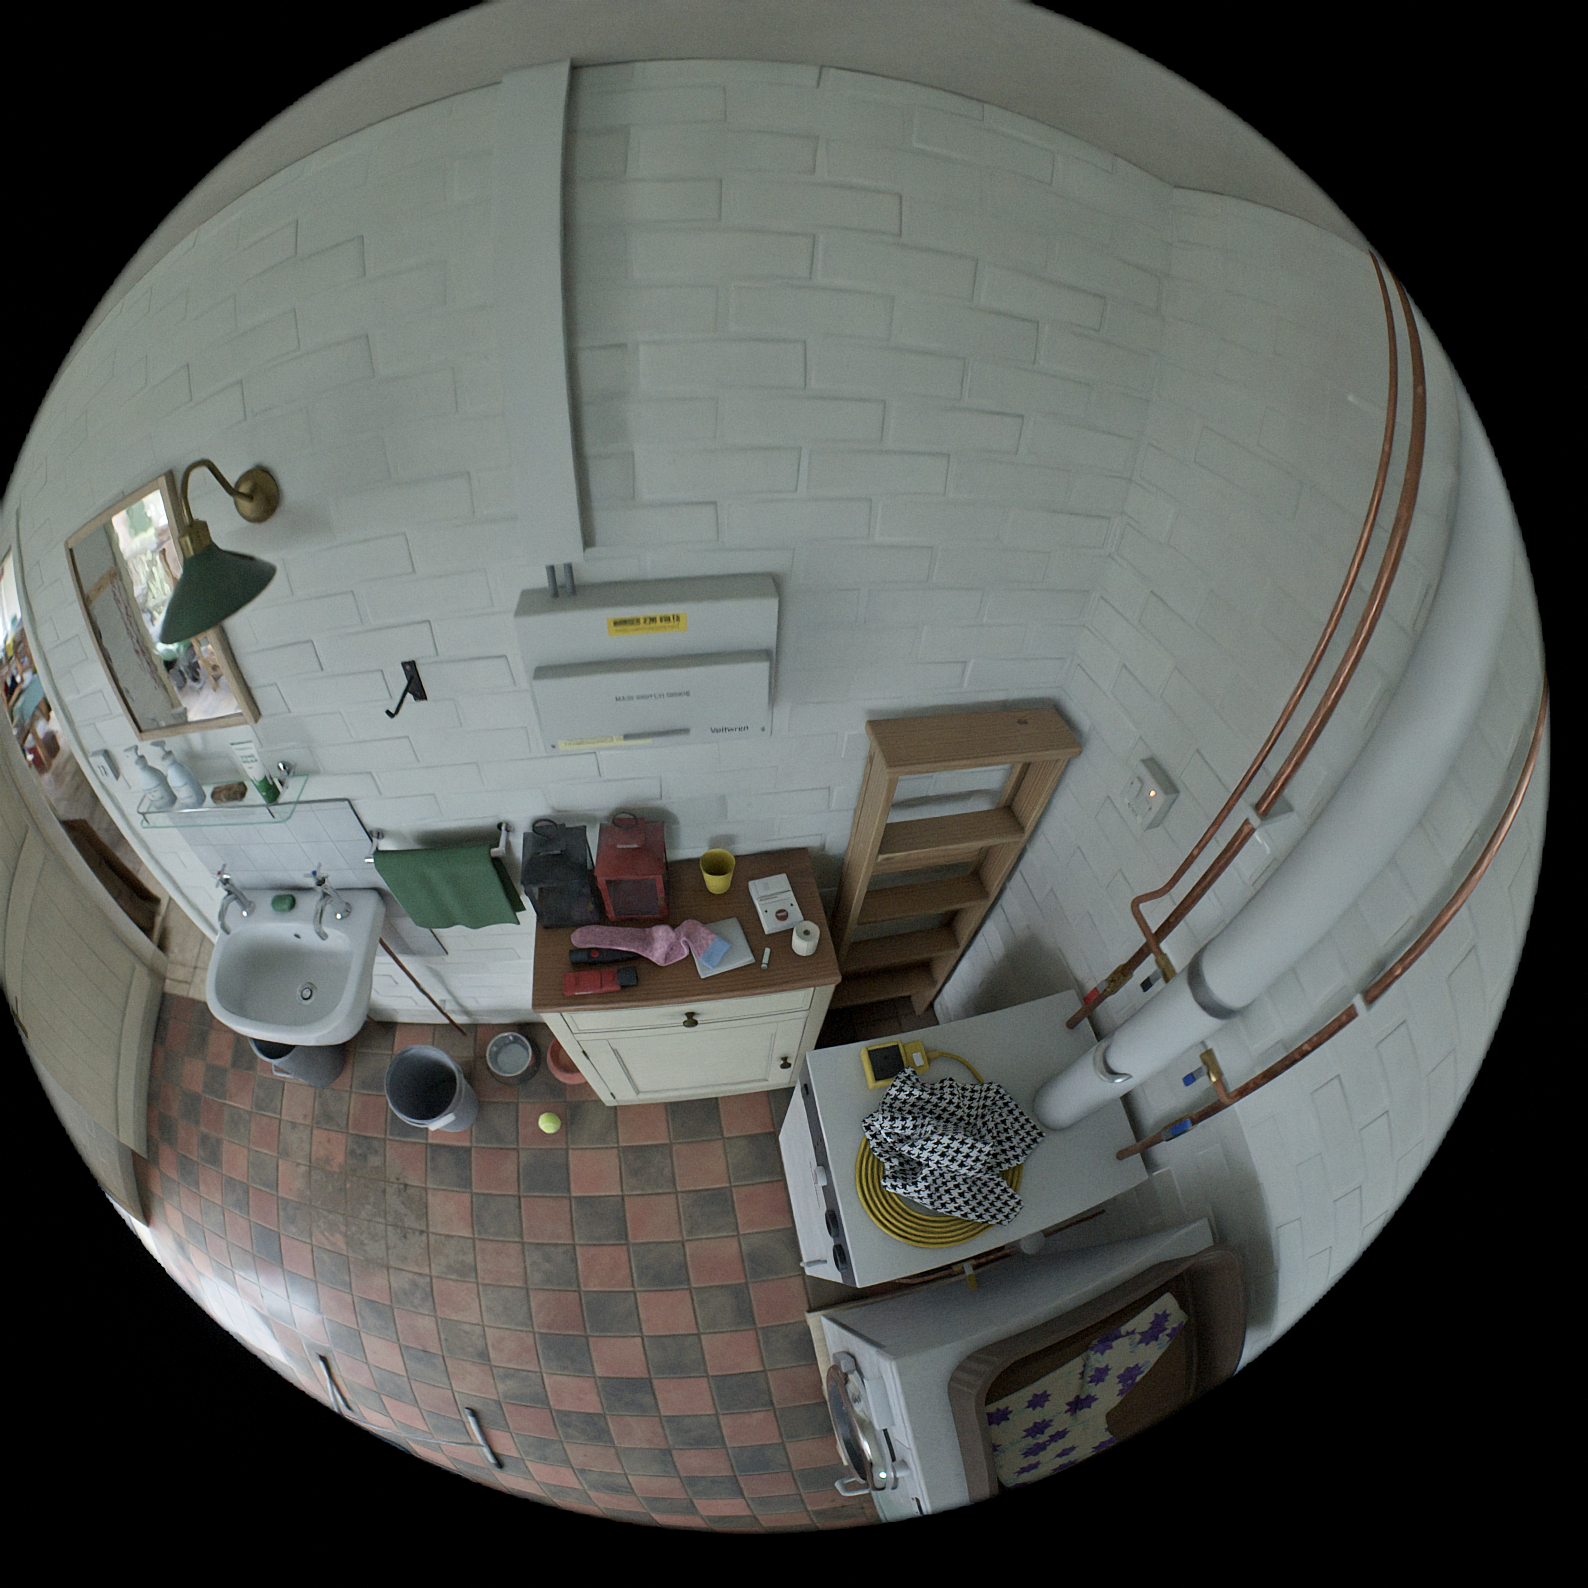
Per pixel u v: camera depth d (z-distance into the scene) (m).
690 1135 1.577
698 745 1.099
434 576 0.794
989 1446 0.255
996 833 1.207
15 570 0.385
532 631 0.797
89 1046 0.867
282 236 0.377
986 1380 0.363
